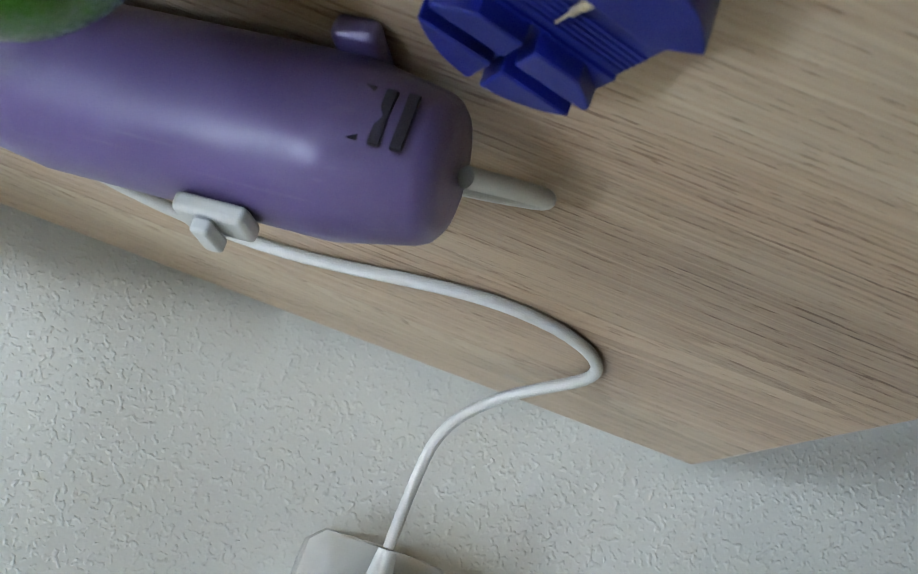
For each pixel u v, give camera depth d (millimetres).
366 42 254
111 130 259
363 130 243
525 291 411
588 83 220
